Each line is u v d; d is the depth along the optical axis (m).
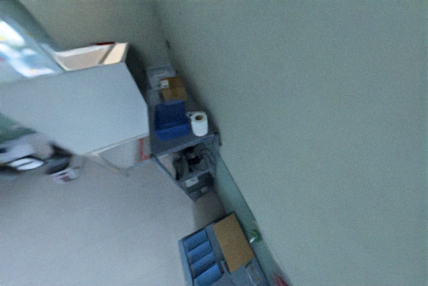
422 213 0.100
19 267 1.184
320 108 0.156
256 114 0.297
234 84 0.344
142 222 1.514
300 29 0.145
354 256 0.171
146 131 1.435
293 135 0.213
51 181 1.868
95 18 1.332
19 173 1.959
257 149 0.347
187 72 0.905
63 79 0.756
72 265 1.215
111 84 0.915
